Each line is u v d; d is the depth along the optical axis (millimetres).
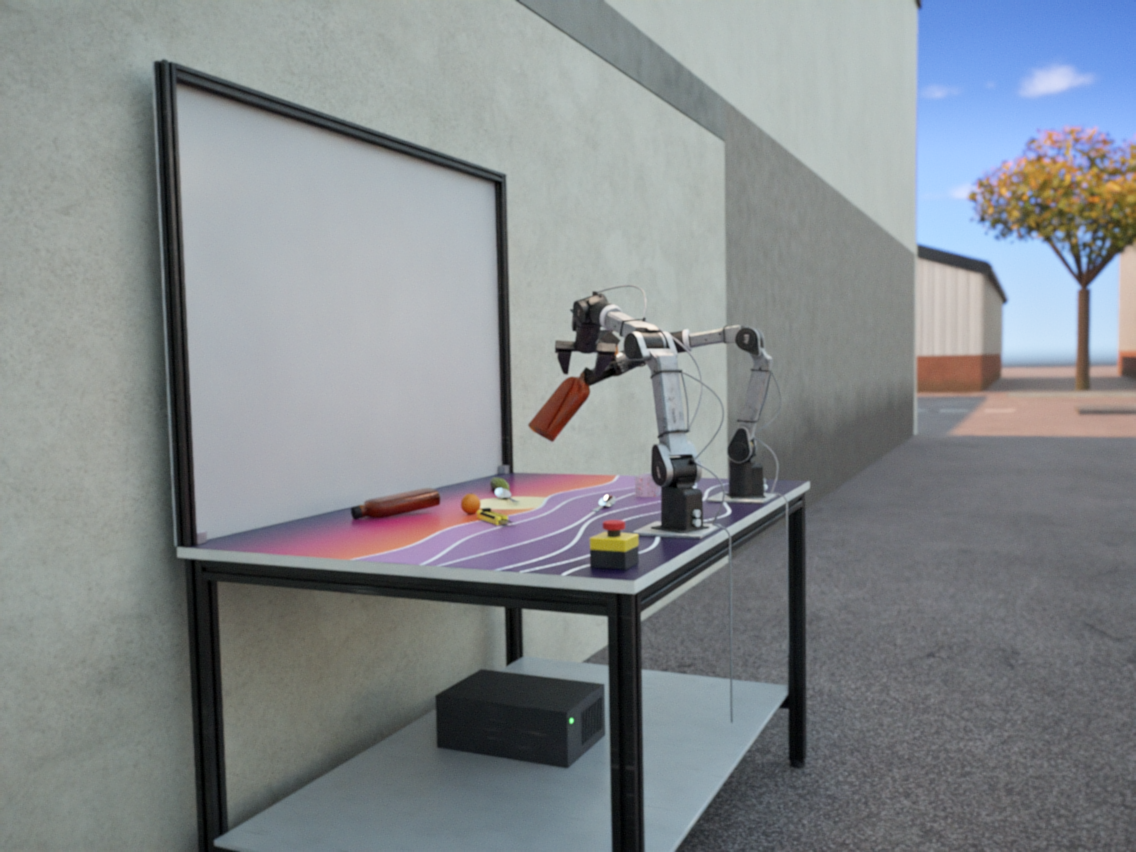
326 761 2697
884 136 12328
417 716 3094
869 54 11172
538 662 3415
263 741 2475
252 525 2353
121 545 2084
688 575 2021
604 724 2729
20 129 1867
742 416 2644
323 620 2679
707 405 5797
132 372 2104
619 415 4572
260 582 2070
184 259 2156
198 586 2140
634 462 4749
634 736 1754
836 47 9351
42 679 1920
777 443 7370
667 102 5126
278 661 2521
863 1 10754
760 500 2597
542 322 3849
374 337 2780
